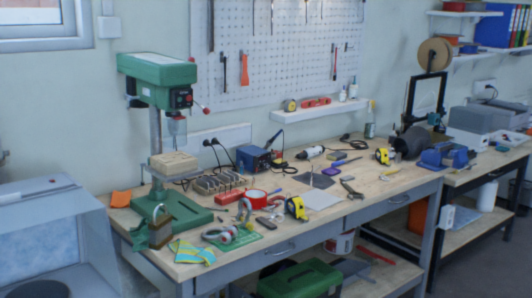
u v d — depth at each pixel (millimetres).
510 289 3115
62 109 1874
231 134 2391
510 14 3548
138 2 1959
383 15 3000
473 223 3424
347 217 2173
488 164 2985
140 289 1622
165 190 1978
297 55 2613
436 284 3136
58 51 1808
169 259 1615
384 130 3336
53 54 1800
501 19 3602
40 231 1617
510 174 4333
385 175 2410
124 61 1825
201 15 2138
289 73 2578
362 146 2833
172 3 2057
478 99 4029
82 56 1871
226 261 1668
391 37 3111
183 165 1792
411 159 2650
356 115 3088
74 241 1706
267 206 2026
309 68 2667
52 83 1825
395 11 3067
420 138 2646
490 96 4265
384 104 3256
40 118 1830
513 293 3074
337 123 2985
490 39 3688
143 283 1654
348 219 2182
